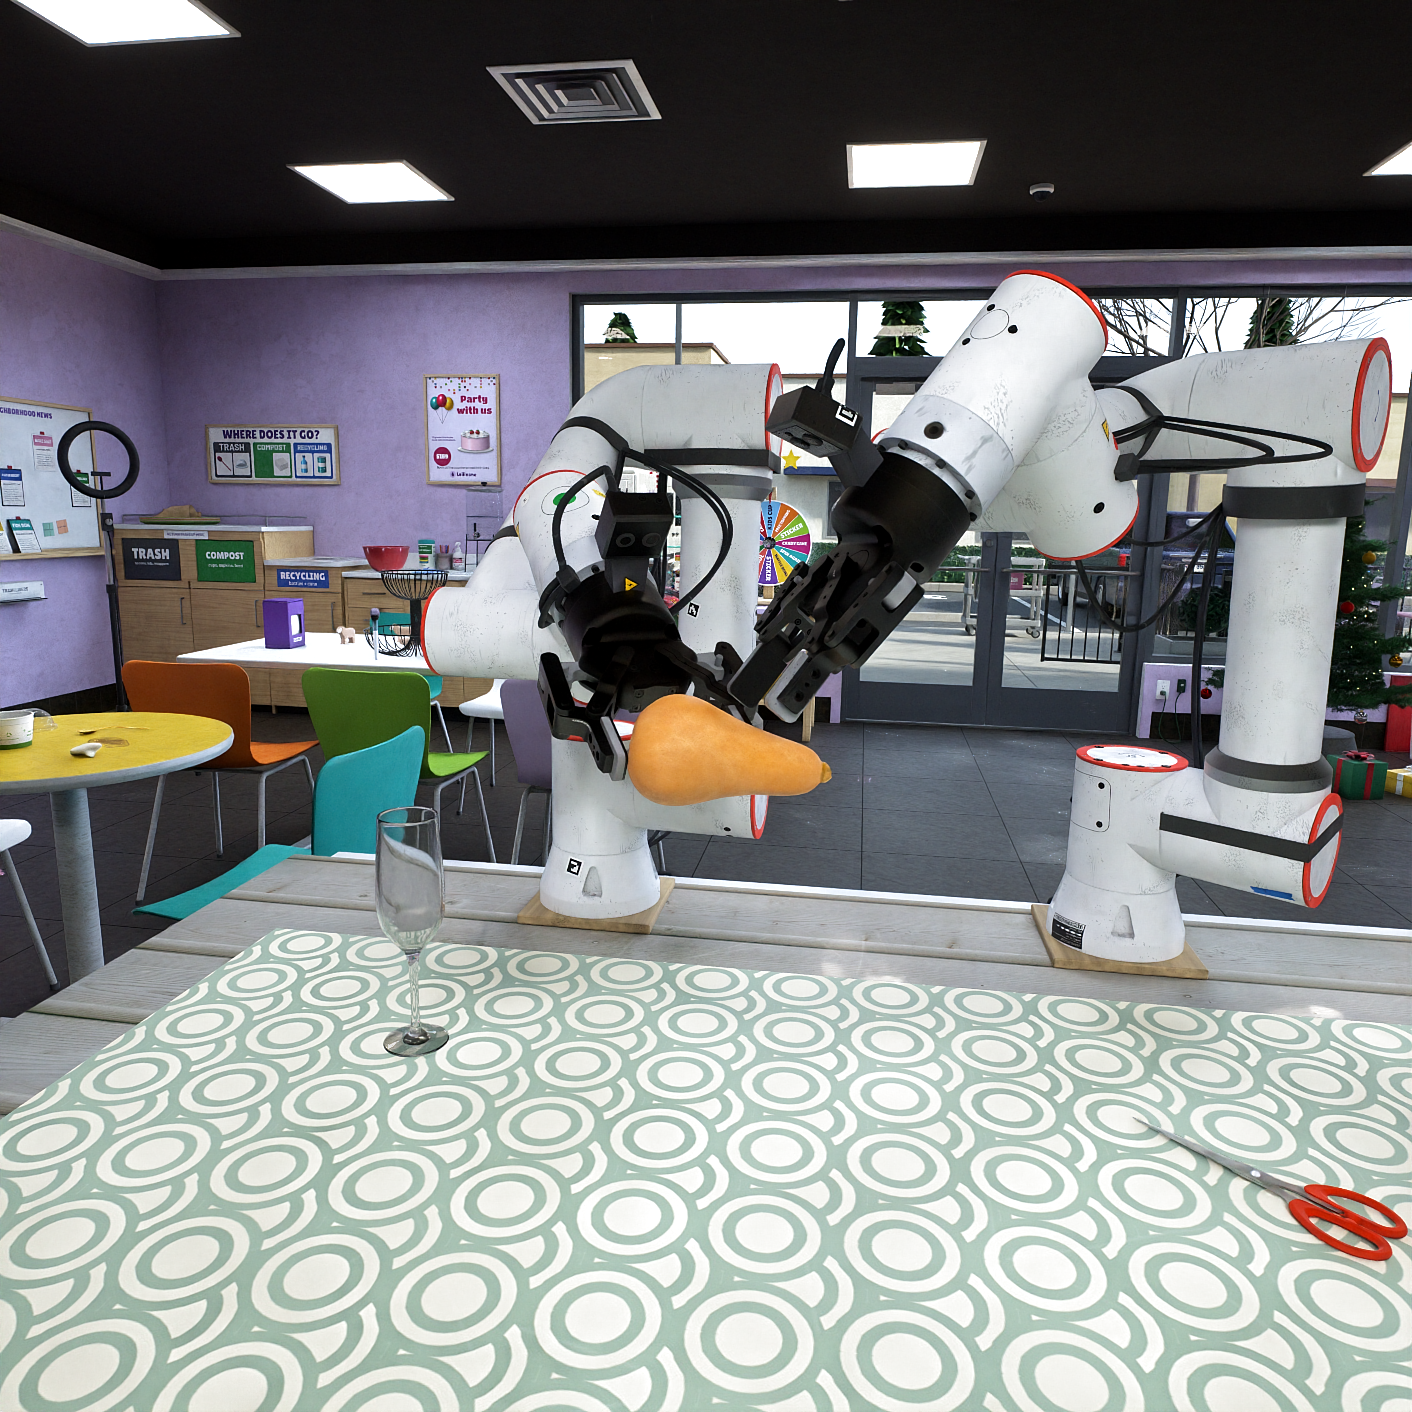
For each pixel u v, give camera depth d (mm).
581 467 1032
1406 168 4613
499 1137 782
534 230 5933
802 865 3752
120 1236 666
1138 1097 852
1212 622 6261
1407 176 4726
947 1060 906
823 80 3836
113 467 6268
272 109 4203
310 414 6536
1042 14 3295
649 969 1077
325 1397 548
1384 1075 892
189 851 3774
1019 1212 708
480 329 6267
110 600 4563
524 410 6315
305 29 3491
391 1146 768
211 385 6606
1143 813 1065
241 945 1118
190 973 1048
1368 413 880
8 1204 694
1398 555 5748
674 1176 740
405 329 6340
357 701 3028
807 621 637
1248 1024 980
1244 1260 664
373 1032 936
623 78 3845
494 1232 678
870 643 564
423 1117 806
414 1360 574
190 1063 877
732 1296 626
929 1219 699
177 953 1094
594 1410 544
